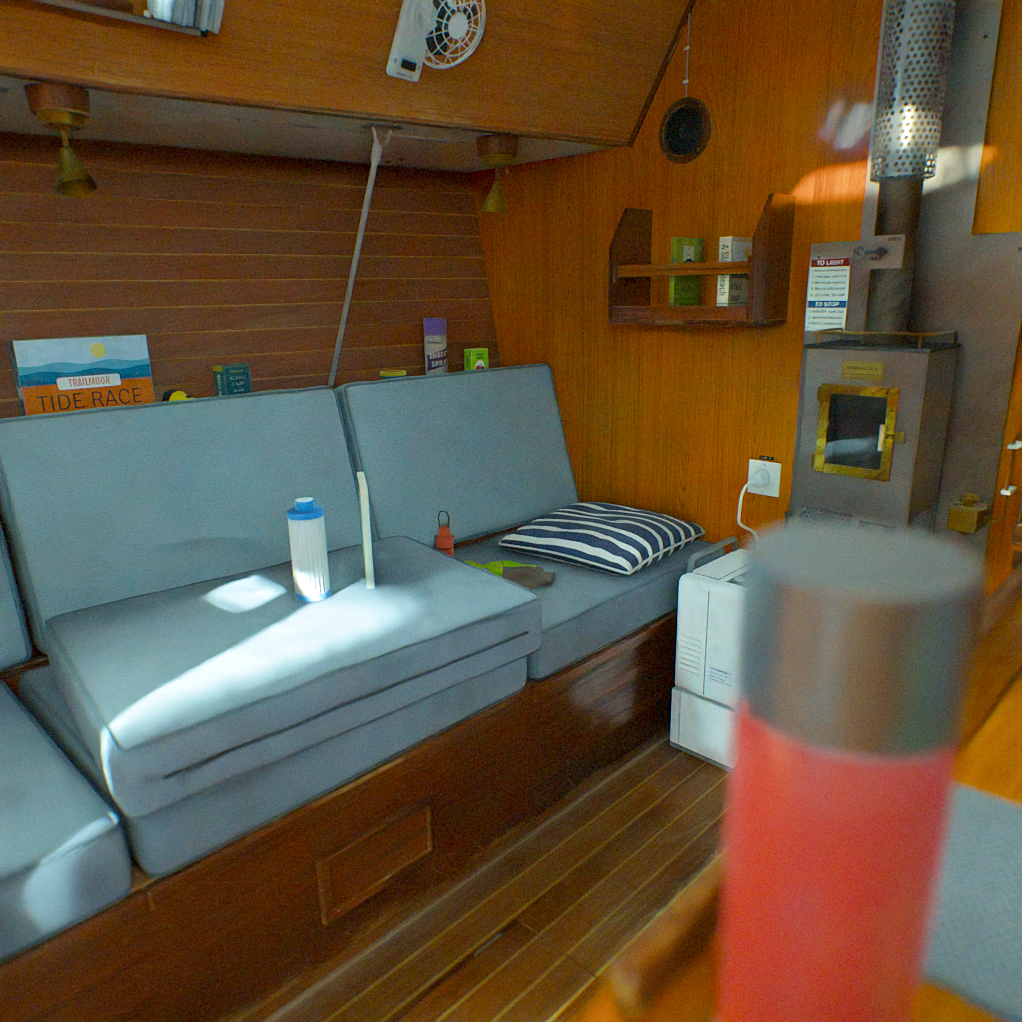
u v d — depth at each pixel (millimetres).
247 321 2010
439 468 2006
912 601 259
